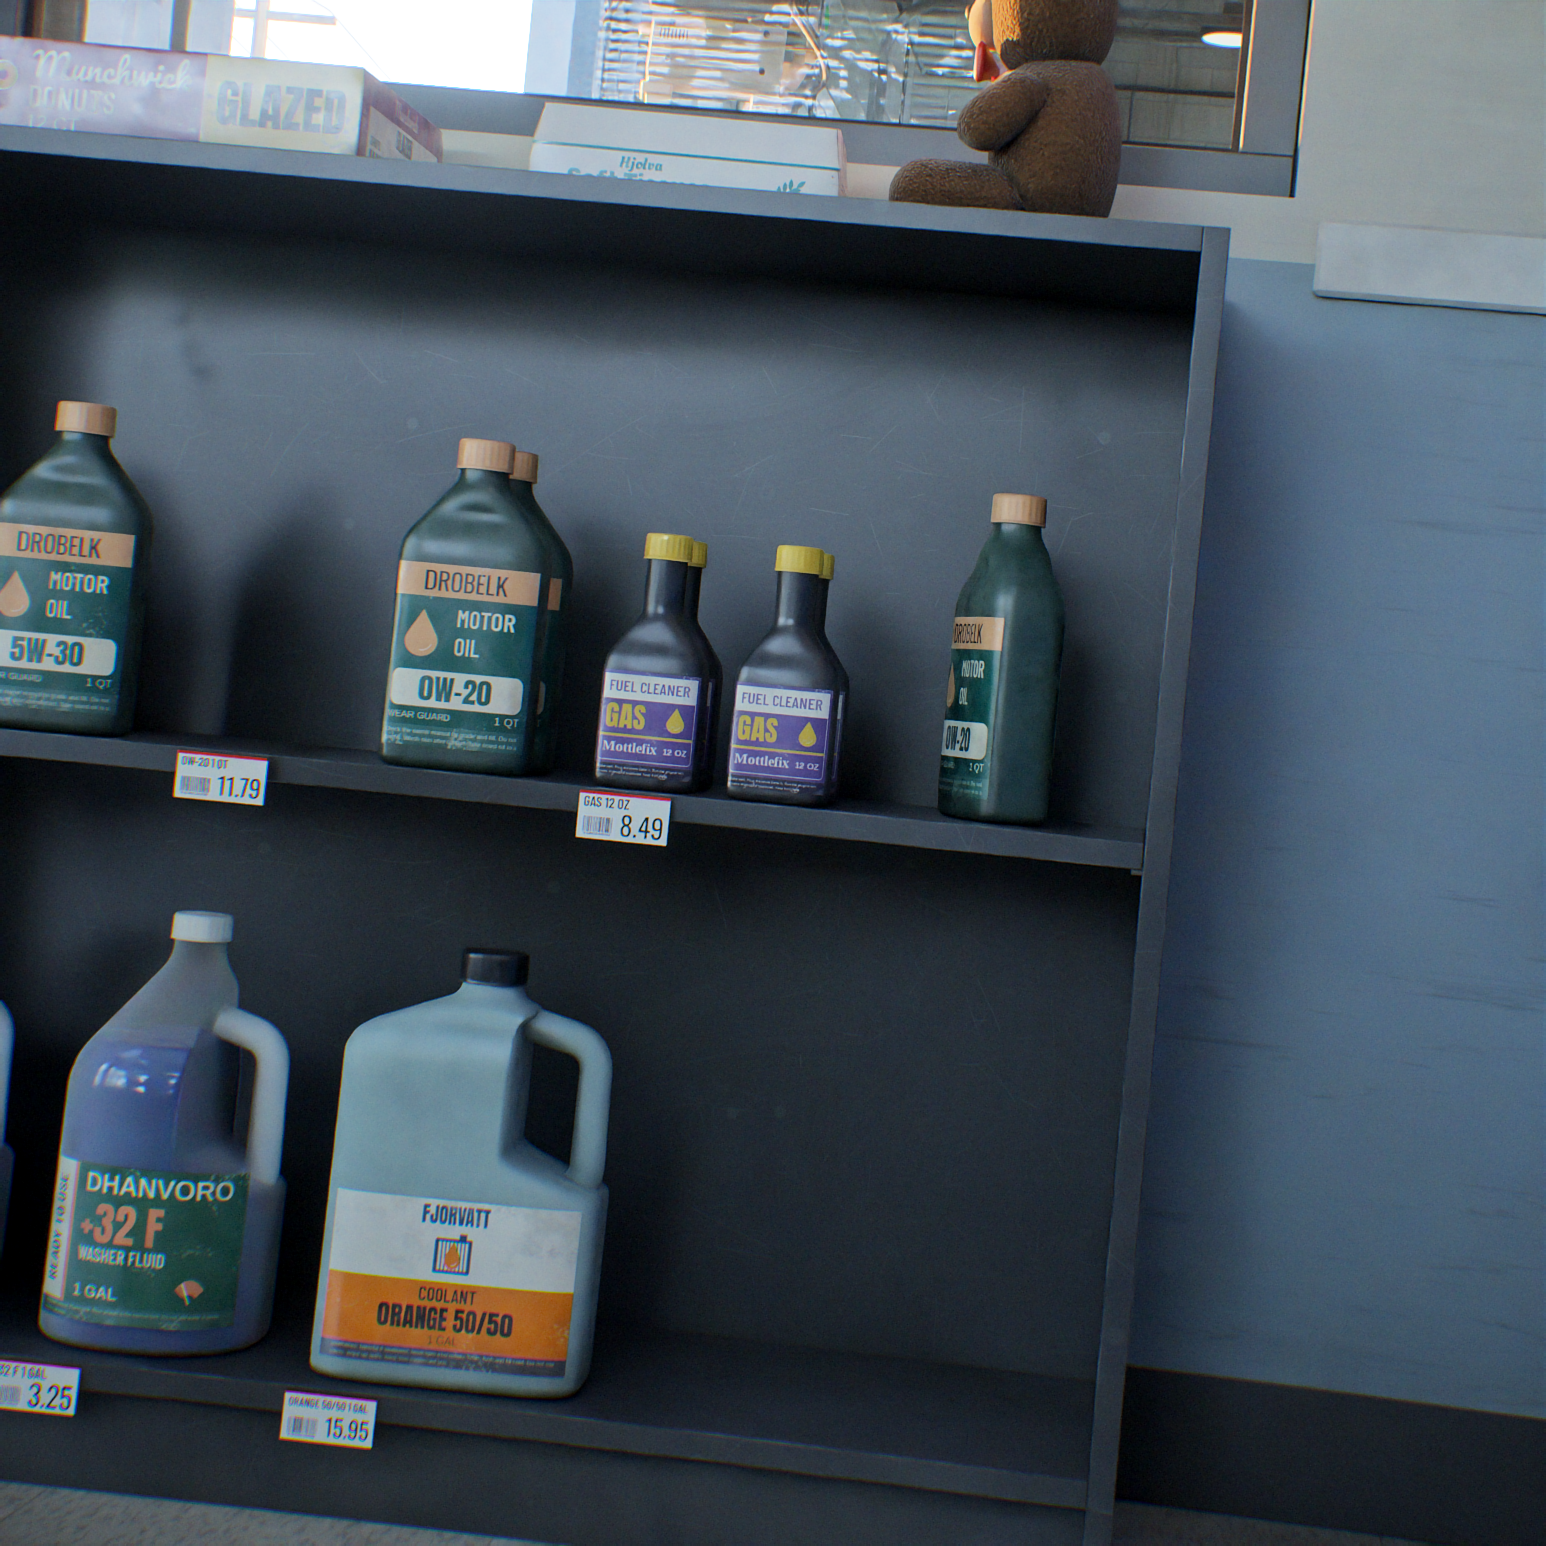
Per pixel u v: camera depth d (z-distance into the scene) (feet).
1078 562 7.679
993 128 7.101
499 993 6.959
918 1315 7.627
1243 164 7.983
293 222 7.664
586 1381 7.050
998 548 7.027
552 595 7.182
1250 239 7.742
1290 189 7.969
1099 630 7.666
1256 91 7.989
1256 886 7.661
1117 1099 7.605
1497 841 7.609
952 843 6.706
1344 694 7.663
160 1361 6.885
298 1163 7.799
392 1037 6.871
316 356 7.898
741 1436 6.678
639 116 7.322
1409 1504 7.544
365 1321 6.833
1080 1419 7.158
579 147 7.307
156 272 7.950
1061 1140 7.613
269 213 7.548
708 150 7.297
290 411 7.898
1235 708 7.688
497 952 7.018
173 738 7.346
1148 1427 7.614
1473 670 7.635
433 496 7.850
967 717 7.000
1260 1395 7.591
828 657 6.891
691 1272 7.688
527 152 7.937
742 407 7.783
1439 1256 7.575
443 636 6.911
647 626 6.885
